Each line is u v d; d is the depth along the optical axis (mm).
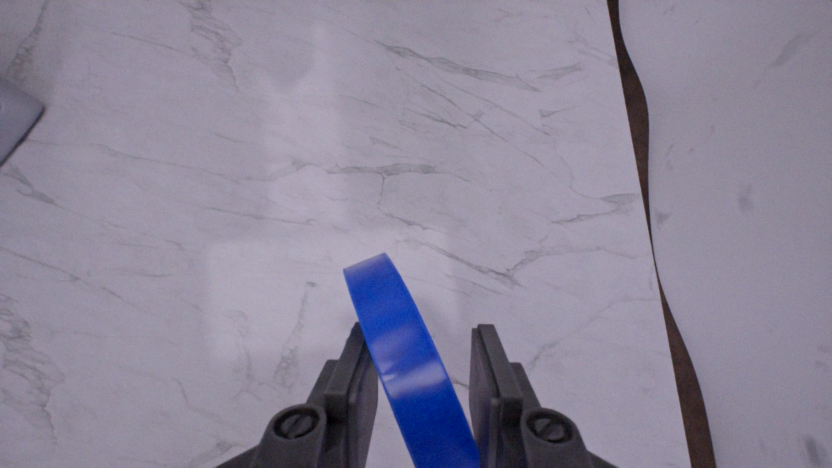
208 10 274
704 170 233
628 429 258
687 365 1094
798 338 191
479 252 266
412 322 105
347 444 85
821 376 186
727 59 223
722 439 253
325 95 273
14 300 236
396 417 95
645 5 273
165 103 262
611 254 275
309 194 262
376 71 279
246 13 276
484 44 290
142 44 266
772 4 196
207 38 271
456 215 269
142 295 243
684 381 1087
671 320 1109
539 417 81
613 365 264
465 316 259
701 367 261
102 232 246
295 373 245
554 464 67
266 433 73
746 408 233
